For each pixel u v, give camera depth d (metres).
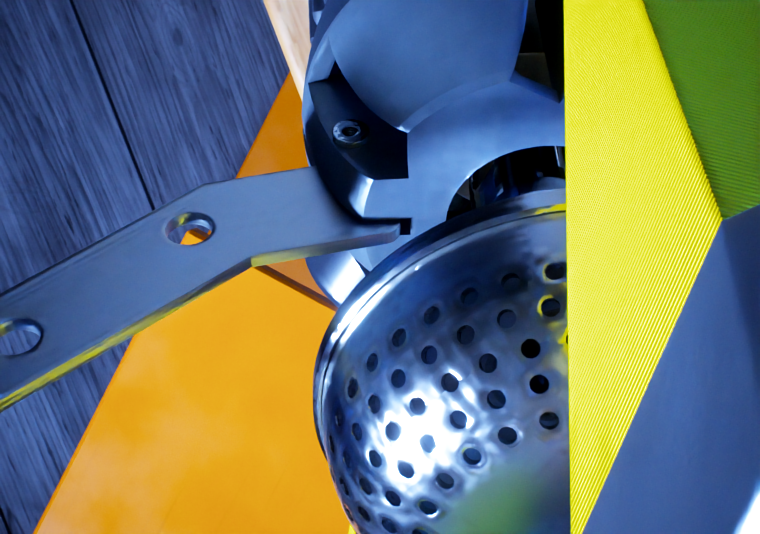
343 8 0.138
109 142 1.249
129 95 1.243
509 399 0.106
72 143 1.252
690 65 0.067
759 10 0.078
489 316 0.107
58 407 1.277
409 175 0.132
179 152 1.245
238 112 1.238
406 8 0.132
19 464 1.285
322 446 0.124
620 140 0.071
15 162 1.257
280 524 0.694
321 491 0.691
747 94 0.065
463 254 0.110
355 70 0.134
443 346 0.108
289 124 1.223
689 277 0.054
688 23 0.072
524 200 0.110
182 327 0.688
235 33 1.231
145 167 1.249
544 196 0.110
